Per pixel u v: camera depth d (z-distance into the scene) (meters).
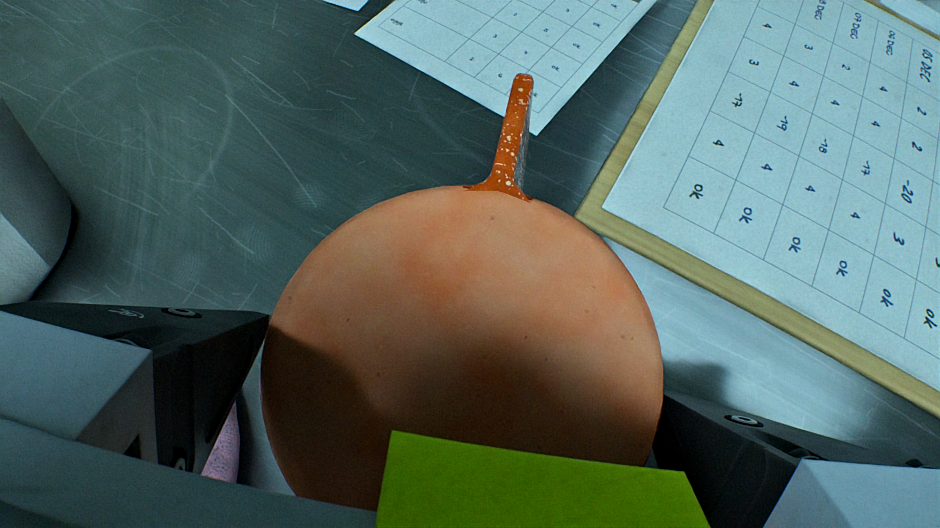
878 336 0.205
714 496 0.102
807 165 0.238
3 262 0.190
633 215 0.227
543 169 0.242
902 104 0.256
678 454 0.121
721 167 0.237
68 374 0.062
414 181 0.240
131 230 0.231
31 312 0.078
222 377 0.105
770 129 0.246
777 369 0.205
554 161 0.244
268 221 0.232
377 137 0.249
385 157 0.245
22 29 0.291
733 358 0.207
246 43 0.276
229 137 0.250
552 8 0.284
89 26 0.288
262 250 0.226
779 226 0.225
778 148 0.242
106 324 0.084
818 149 0.242
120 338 0.076
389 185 0.239
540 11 0.282
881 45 0.274
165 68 0.270
